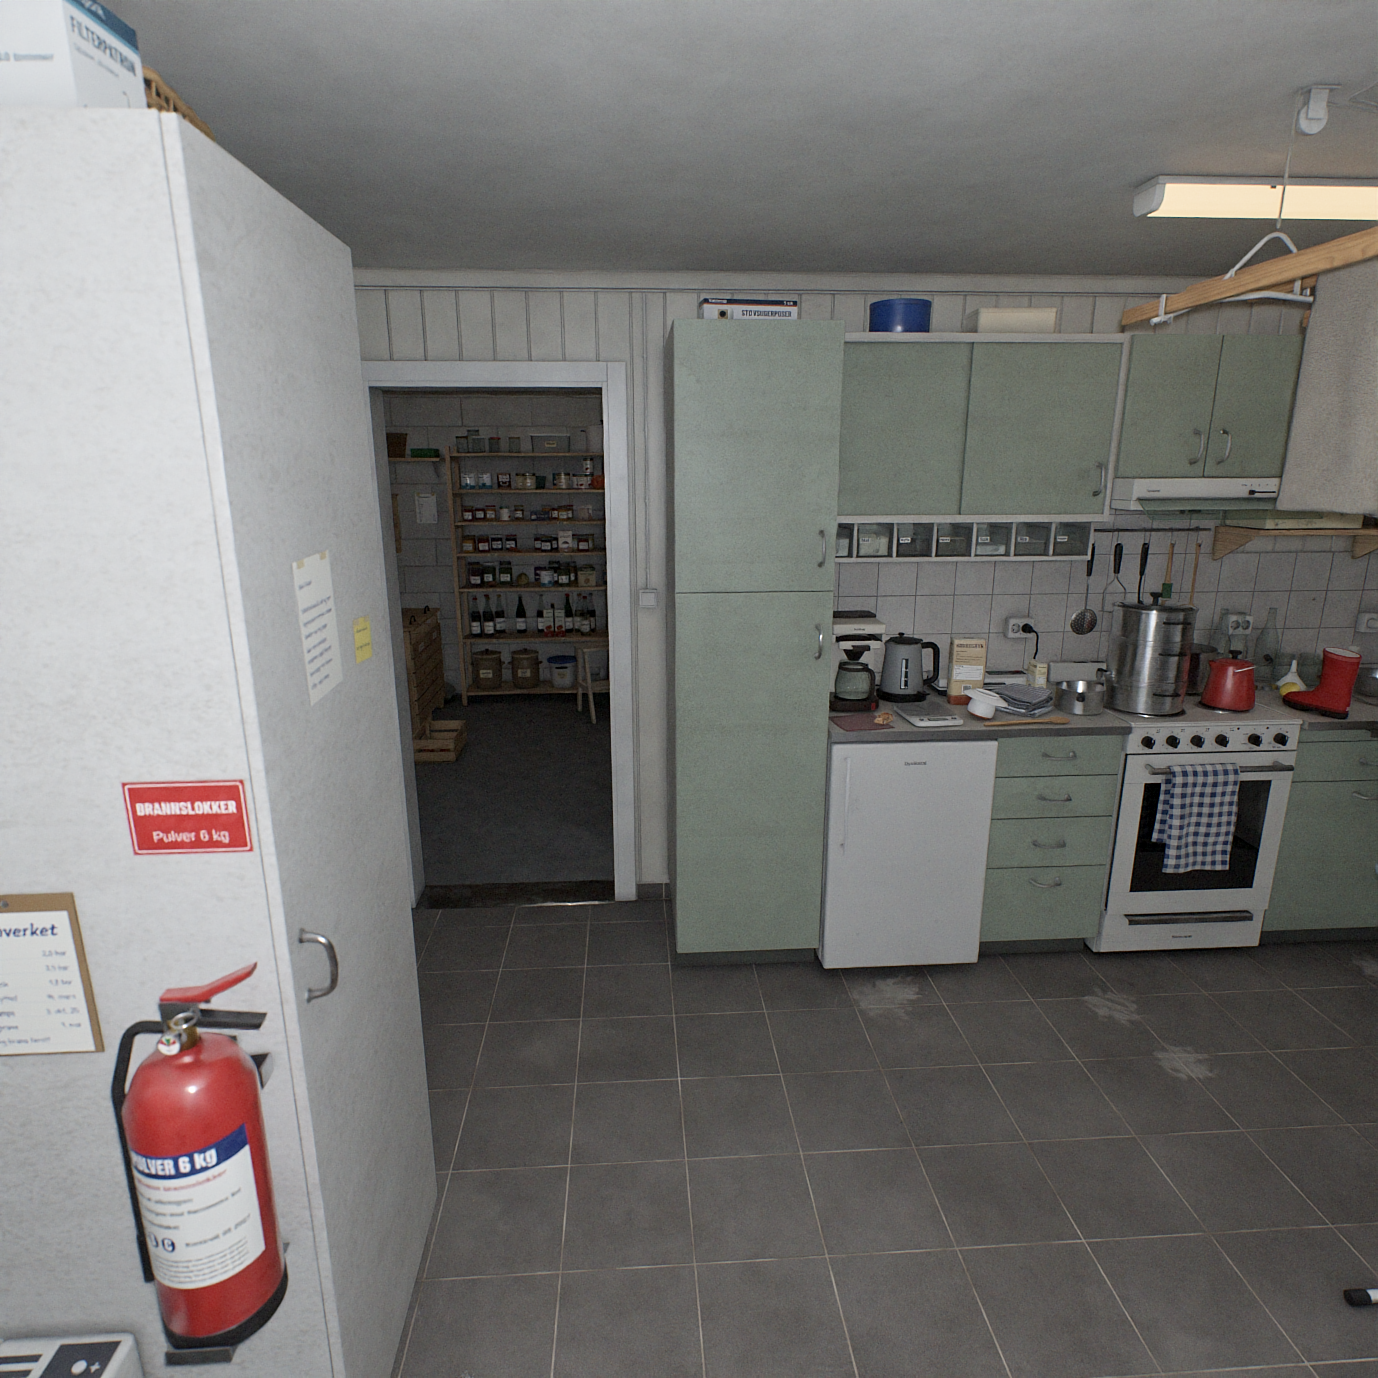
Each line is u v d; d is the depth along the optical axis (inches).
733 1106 94.34
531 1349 68.51
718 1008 111.30
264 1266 44.79
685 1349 68.48
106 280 37.06
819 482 101.91
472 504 249.56
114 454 38.84
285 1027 46.85
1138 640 112.73
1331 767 115.76
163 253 36.94
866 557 118.60
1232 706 115.84
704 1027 107.56
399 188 80.14
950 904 115.66
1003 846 115.62
